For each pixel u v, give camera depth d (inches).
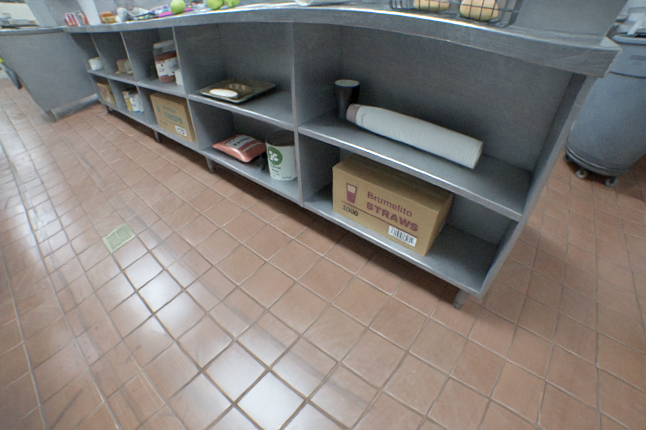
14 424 28.39
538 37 17.01
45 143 91.76
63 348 35.20
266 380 34.20
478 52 28.37
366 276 46.16
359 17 24.33
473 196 28.81
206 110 59.23
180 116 63.10
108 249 50.46
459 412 29.98
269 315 41.30
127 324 39.00
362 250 50.09
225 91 49.99
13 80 97.59
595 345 34.21
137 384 32.38
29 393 30.67
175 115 64.51
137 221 56.29
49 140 93.67
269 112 43.85
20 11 236.01
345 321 40.52
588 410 28.49
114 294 42.90
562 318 37.79
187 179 66.90
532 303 40.38
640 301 38.92
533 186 25.64
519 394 30.57
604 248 47.86
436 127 32.37
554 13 22.06
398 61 35.37
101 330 37.79
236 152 57.36
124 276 45.77
